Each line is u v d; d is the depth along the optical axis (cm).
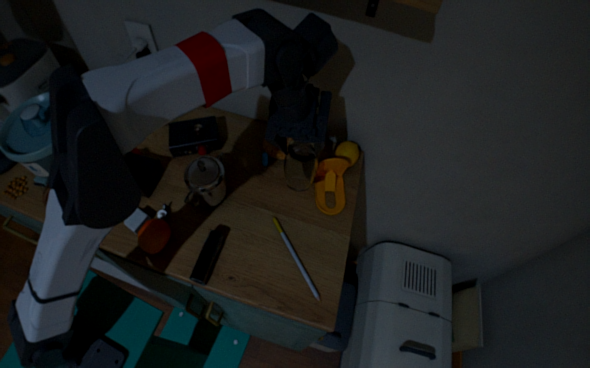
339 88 62.9
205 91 28.7
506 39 44.2
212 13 56.6
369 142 73.3
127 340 45.0
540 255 89.5
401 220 97.9
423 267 102.6
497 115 55.9
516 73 48.0
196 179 56.7
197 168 57.6
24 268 124.8
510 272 102.7
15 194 59.5
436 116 61.0
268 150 70.1
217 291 54.7
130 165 62.1
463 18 44.1
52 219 26.7
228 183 67.0
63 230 25.6
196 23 59.4
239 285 55.5
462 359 117.5
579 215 69.8
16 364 40.7
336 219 64.8
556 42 41.5
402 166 76.7
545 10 38.7
